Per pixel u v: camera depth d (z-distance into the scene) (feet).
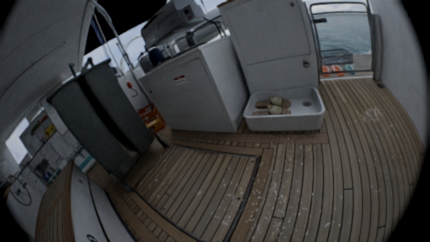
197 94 2.791
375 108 1.277
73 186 1.251
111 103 2.499
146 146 3.207
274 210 1.270
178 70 2.616
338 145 1.448
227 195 1.770
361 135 1.236
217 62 2.483
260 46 2.558
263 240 0.983
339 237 0.462
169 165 2.893
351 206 0.658
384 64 1.137
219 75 2.508
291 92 2.756
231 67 2.984
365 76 2.039
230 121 2.820
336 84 2.562
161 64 2.892
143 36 3.141
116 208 2.111
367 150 0.990
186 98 3.041
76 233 0.450
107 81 2.413
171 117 3.919
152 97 3.762
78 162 4.915
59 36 3.183
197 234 1.342
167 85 3.081
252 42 2.588
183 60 2.397
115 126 2.699
